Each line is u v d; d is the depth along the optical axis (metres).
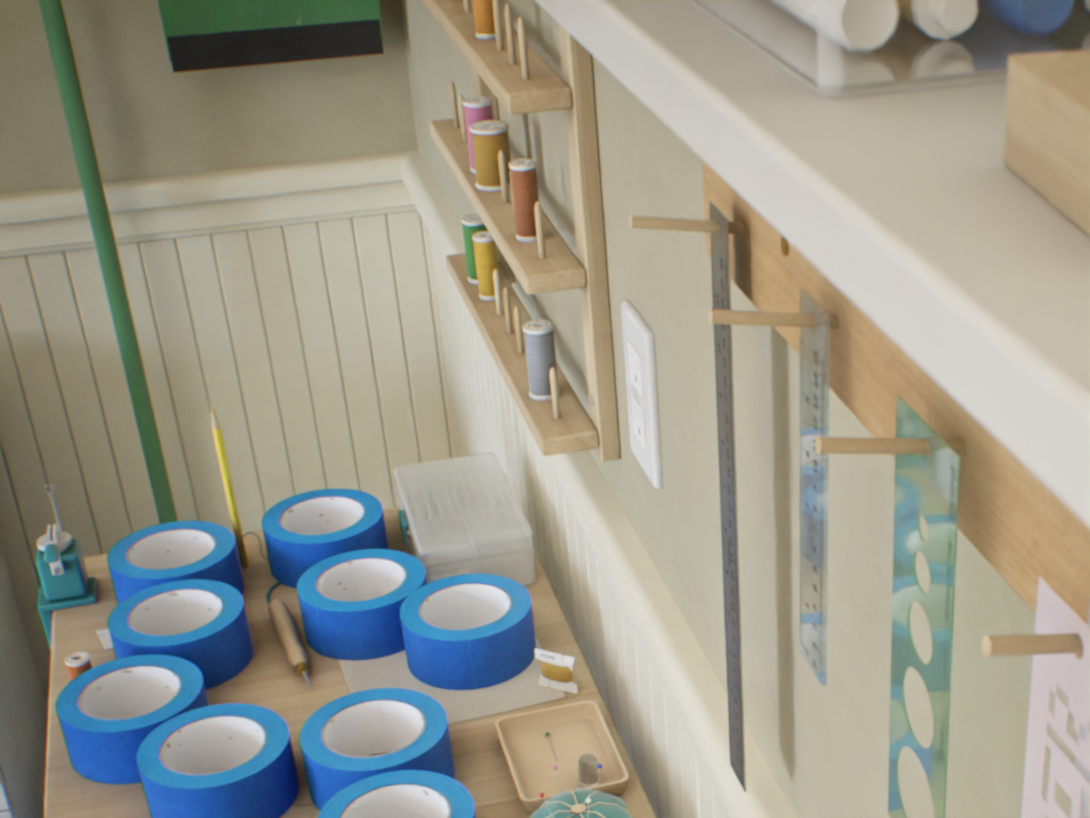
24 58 1.991
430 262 2.265
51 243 2.086
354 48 2.039
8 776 1.984
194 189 2.098
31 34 1.981
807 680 0.929
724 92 0.372
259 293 2.214
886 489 0.754
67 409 2.206
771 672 0.998
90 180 1.995
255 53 2.005
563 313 1.424
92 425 2.226
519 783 1.351
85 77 2.022
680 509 1.145
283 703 1.462
